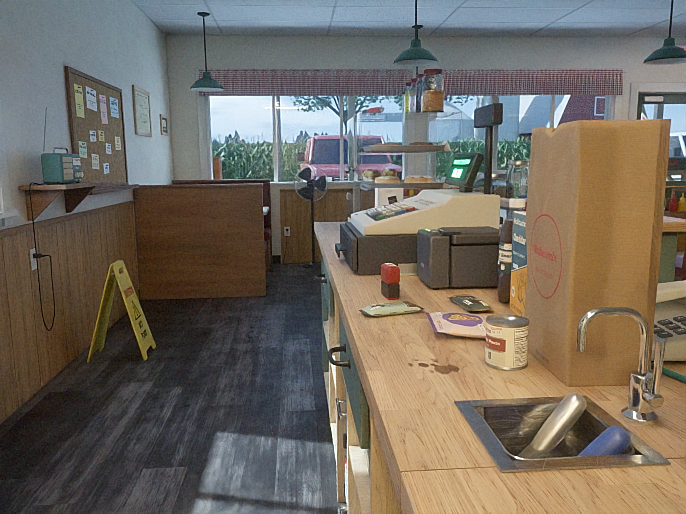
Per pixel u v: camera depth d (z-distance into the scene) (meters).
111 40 4.785
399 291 1.305
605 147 0.756
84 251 4.021
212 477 2.338
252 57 6.956
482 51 7.158
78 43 4.043
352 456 1.571
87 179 4.106
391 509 1.112
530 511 0.513
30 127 3.272
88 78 4.151
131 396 3.167
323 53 7.013
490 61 7.184
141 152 5.630
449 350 0.951
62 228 3.653
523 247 1.123
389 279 1.293
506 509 0.516
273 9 5.808
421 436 0.654
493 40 7.148
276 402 3.062
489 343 0.869
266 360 3.719
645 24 6.674
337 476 2.139
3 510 2.137
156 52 6.367
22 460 2.496
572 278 0.772
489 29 6.798
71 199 3.726
